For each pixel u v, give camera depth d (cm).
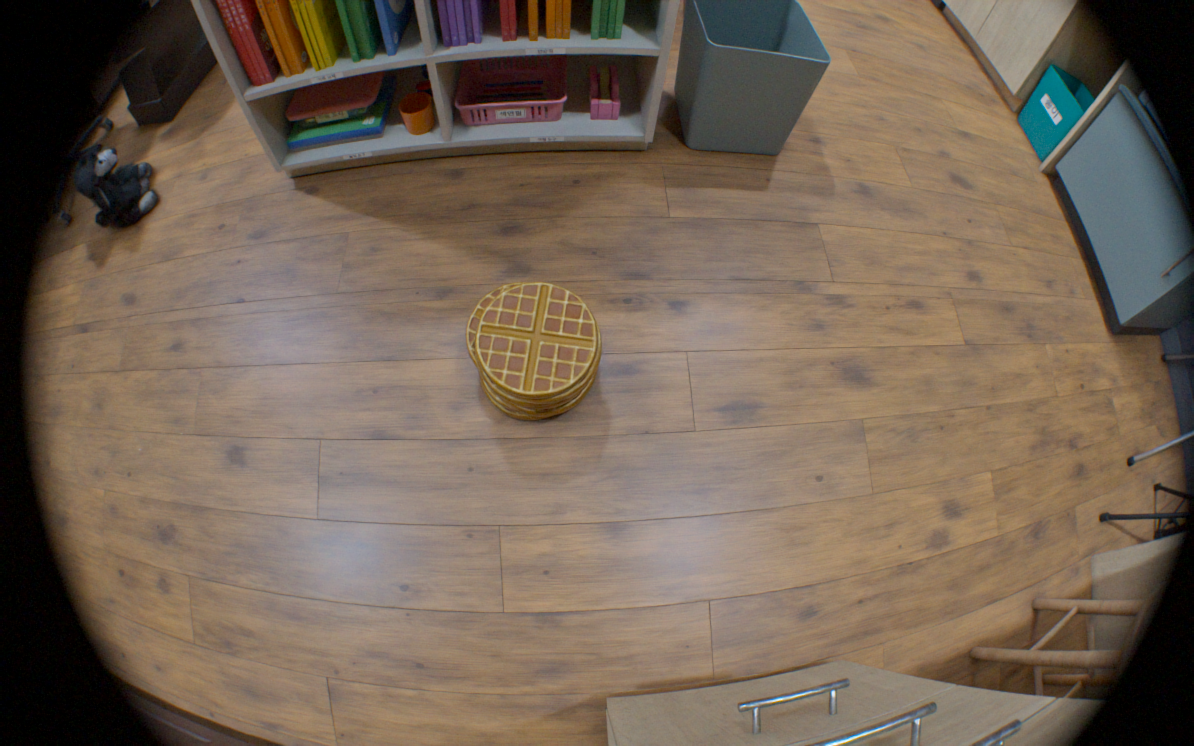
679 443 93.0
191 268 97.5
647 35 87.0
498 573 83.0
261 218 103.1
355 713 70.7
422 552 82.9
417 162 110.4
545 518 86.9
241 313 94.7
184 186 105.8
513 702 75.1
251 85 79.1
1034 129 135.1
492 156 111.9
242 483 82.9
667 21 79.3
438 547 83.5
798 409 96.8
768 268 106.9
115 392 84.8
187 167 108.2
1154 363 113.0
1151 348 115.1
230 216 103.0
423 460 88.4
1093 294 117.9
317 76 79.7
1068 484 95.1
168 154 110.0
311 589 78.0
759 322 102.3
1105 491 95.0
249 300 95.9
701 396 96.3
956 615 83.8
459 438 90.3
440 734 71.5
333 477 85.6
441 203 106.7
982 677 78.5
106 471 78.0
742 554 86.9
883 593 85.3
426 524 84.7
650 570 85.1
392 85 105.0
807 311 104.2
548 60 115.5
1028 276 115.6
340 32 80.3
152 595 70.9
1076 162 114.6
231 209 103.7
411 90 109.8
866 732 33.1
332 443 87.7
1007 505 92.5
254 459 84.9
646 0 91.9
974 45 156.6
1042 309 112.2
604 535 86.6
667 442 92.9
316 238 102.0
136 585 70.7
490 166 110.9
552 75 113.0
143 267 96.6
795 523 89.3
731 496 90.4
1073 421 101.3
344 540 82.0
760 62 89.7
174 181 106.4
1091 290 118.4
